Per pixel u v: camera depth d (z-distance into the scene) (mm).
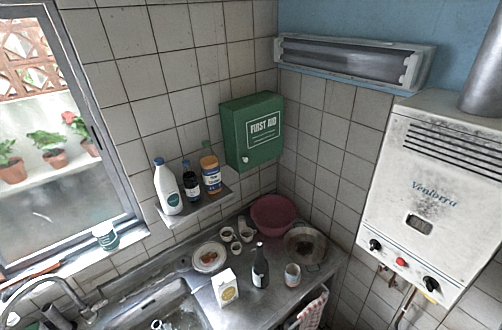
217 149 1269
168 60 943
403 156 697
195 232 1423
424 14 721
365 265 1308
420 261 777
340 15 922
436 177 647
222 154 1304
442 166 626
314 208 1479
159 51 911
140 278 1286
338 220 1348
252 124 1160
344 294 1557
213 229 1478
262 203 1626
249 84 1223
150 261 1281
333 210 1350
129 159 1010
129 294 1218
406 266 826
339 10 918
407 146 677
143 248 1242
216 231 1503
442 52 720
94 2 745
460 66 699
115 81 865
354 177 1150
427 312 1100
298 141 1373
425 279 761
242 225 1487
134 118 955
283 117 1272
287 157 1508
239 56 1124
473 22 646
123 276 1216
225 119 1154
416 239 760
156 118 1008
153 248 1281
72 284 1085
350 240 1330
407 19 759
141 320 1256
